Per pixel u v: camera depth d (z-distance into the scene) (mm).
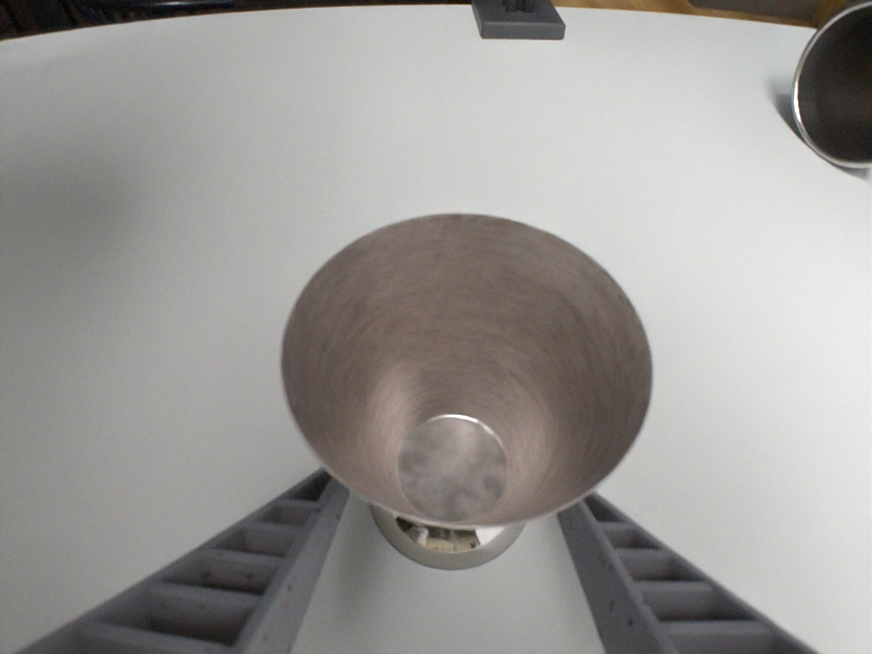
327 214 214
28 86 291
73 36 339
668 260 202
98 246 200
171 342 172
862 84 273
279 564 64
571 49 323
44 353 167
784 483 145
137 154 241
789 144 264
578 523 88
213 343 172
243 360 168
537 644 119
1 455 143
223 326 176
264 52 311
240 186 225
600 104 278
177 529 133
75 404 155
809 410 161
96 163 236
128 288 186
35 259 195
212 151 242
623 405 84
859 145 263
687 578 69
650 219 218
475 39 327
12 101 280
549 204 222
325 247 202
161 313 179
